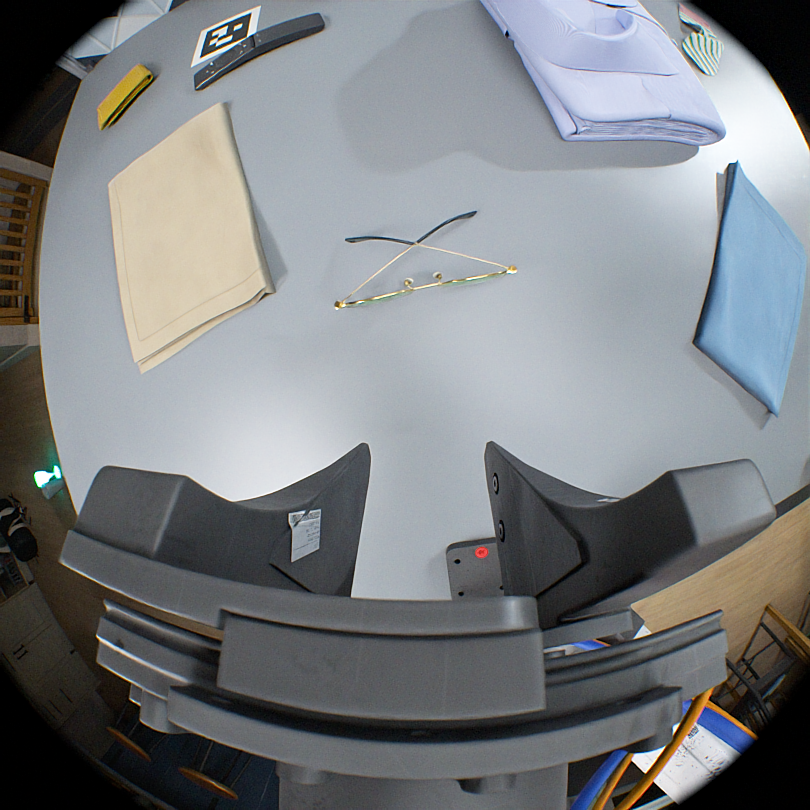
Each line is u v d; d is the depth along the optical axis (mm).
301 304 280
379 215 265
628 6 140
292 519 69
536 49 175
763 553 1010
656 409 272
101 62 229
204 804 681
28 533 1296
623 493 286
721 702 1226
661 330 261
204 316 281
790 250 220
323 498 87
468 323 274
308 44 234
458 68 233
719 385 262
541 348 273
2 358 967
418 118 247
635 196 243
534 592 79
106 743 1408
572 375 274
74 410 319
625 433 278
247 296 273
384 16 222
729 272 236
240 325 286
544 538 74
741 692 1211
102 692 1733
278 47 235
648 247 250
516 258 263
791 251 220
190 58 237
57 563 1356
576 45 150
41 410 1161
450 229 263
